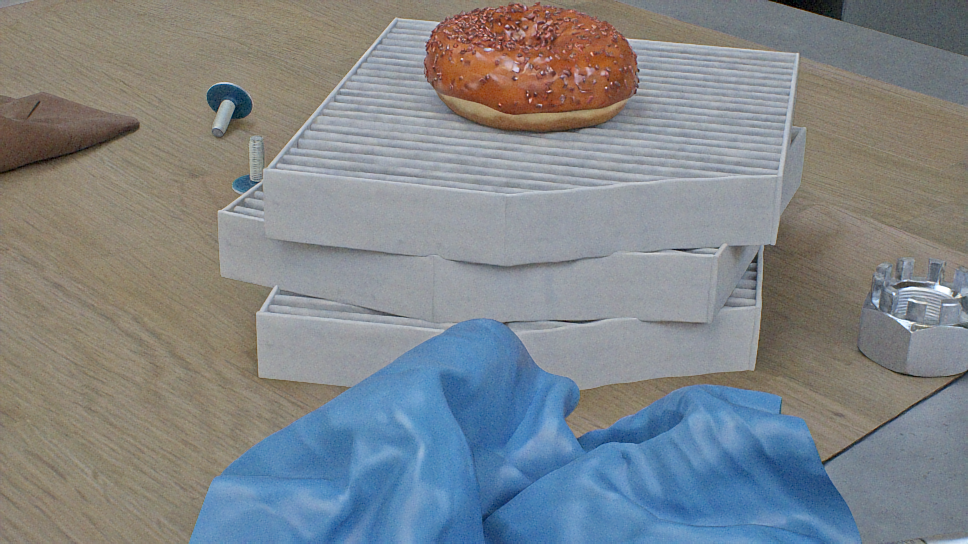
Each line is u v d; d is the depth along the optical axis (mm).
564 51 690
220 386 673
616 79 693
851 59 1055
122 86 978
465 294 662
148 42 1049
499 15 731
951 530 598
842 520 535
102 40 1051
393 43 801
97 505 597
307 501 531
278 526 527
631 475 546
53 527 585
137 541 578
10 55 1022
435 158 676
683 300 668
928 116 963
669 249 666
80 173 863
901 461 638
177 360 692
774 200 664
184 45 1046
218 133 909
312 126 701
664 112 724
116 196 838
